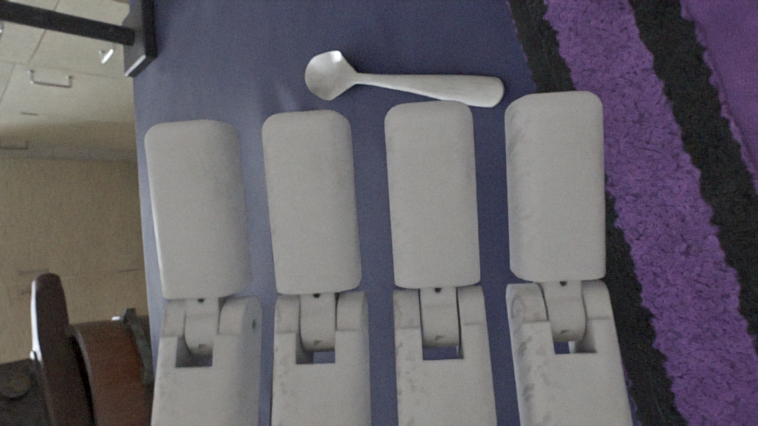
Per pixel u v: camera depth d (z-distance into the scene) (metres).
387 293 0.227
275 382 0.071
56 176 1.972
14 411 0.750
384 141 0.226
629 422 0.064
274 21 0.289
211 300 0.076
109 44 1.152
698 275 0.134
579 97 0.066
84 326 0.786
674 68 0.136
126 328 0.807
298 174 0.070
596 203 0.068
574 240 0.068
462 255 0.070
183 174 0.071
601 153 0.068
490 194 0.186
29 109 1.508
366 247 0.237
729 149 0.127
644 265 0.144
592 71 0.153
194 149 0.071
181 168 0.071
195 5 0.367
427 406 0.067
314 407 0.068
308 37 0.266
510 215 0.075
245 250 0.079
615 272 0.150
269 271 0.301
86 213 2.039
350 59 0.241
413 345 0.070
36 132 1.750
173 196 0.072
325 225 0.070
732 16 0.126
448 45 0.198
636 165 0.145
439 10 0.201
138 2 0.425
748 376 0.125
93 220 2.056
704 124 0.132
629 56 0.145
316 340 0.074
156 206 0.072
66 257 1.957
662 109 0.139
